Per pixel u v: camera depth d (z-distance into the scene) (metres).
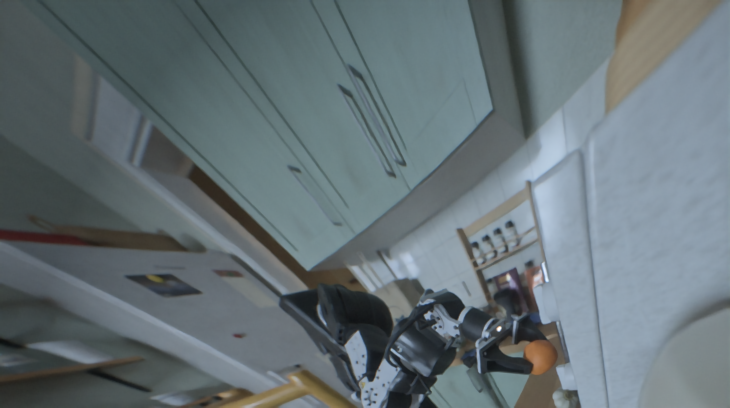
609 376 0.186
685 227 0.112
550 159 0.833
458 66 0.597
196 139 0.924
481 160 0.795
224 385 1.848
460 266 1.189
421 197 0.846
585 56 0.712
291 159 0.844
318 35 0.651
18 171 1.565
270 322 1.664
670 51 0.104
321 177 0.846
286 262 2.207
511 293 1.000
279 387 1.029
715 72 0.089
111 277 1.322
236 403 0.994
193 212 1.508
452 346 0.357
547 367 0.303
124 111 1.240
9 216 1.525
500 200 0.949
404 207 0.865
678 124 0.095
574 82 0.737
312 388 1.064
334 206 0.900
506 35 0.722
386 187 0.795
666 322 0.143
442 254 1.174
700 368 0.068
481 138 0.686
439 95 0.633
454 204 1.008
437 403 1.268
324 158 0.812
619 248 0.123
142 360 1.654
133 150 1.361
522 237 1.013
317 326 0.466
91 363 1.458
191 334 1.434
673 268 0.123
